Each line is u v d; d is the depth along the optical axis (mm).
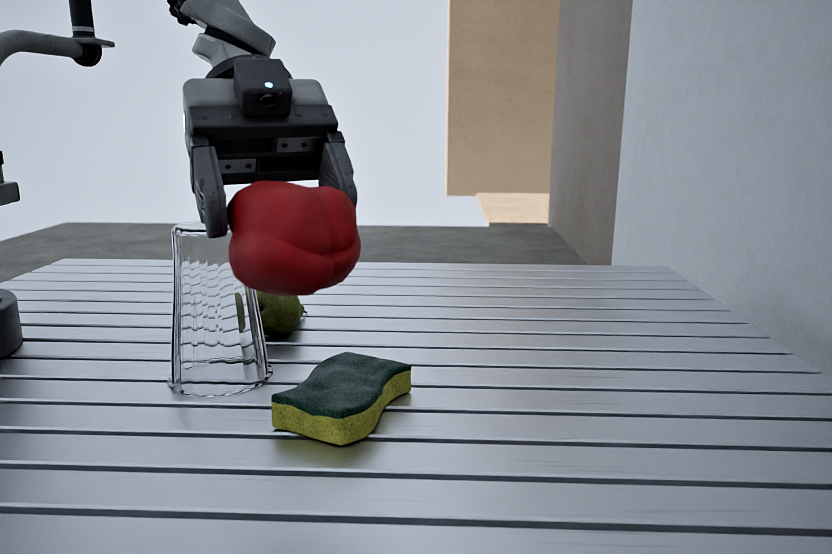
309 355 628
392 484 410
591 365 606
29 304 792
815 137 799
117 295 832
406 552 346
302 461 437
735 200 1014
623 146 1644
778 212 885
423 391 548
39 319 734
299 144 442
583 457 443
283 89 413
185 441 463
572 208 4968
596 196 4205
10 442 460
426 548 350
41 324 720
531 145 8241
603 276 938
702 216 1141
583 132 4618
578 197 4756
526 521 377
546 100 8097
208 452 448
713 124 1101
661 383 565
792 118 852
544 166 8299
